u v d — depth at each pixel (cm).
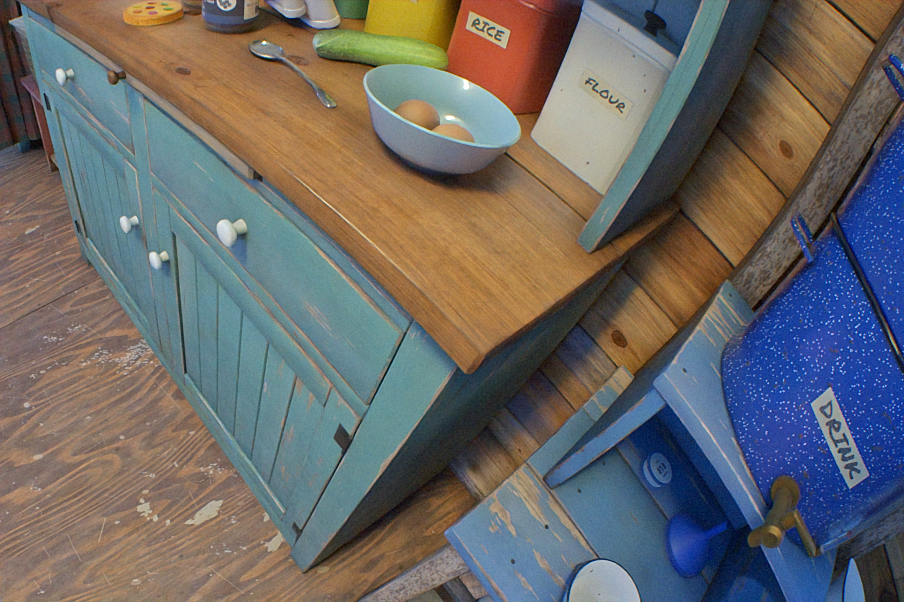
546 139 44.8
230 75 49.0
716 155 43.1
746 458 30.9
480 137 41.2
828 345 19.8
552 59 42.4
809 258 21.3
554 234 38.9
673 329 65.3
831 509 21.9
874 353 14.4
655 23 27.3
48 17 65.8
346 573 111.1
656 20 26.9
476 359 33.3
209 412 111.5
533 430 108.5
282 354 65.6
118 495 118.3
